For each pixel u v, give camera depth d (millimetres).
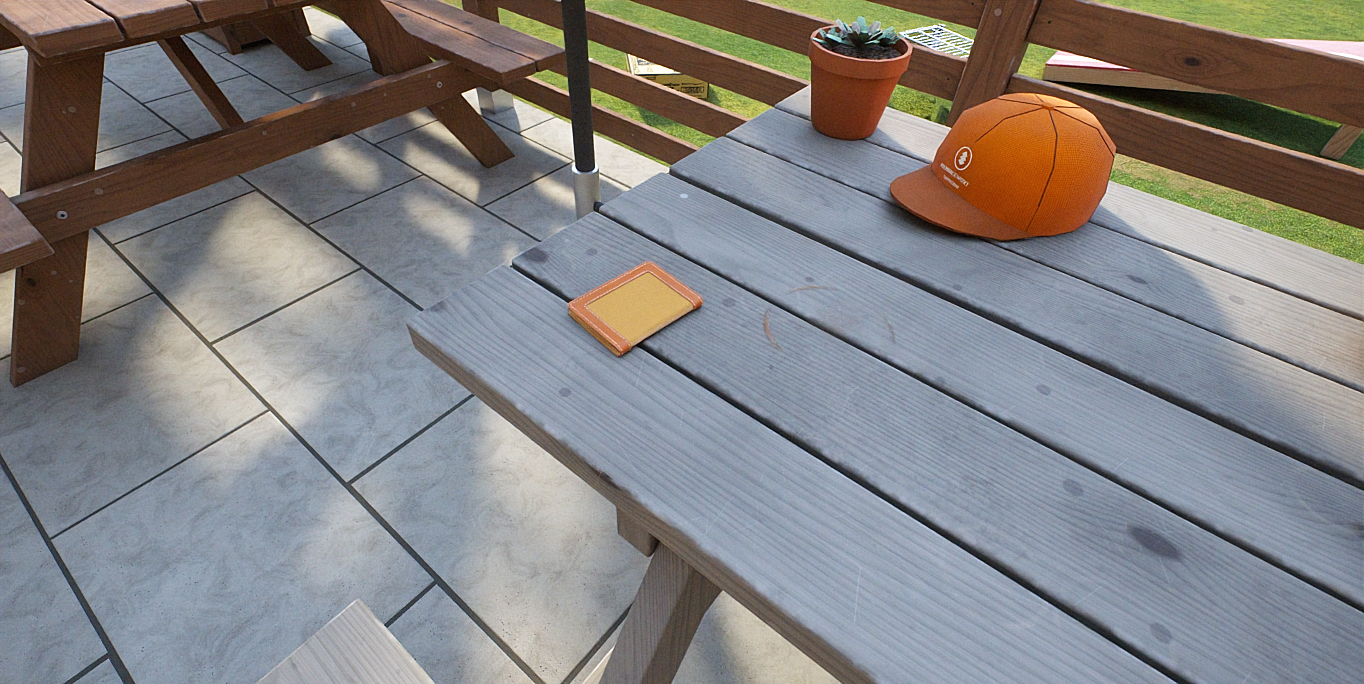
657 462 472
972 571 421
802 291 625
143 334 1561
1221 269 690
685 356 553
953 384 543
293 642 1063
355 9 1629
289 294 1690
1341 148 2514
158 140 2246
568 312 587
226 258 1788
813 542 431
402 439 1369
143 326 1581
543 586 1150
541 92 2304
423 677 639
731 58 1726
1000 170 680
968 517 450
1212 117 2790
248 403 1421
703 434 493
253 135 1539
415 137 2344
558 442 487
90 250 1787
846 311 606
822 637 387
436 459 1337
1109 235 722
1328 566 435
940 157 747
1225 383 558
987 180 690
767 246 677
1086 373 559
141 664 1029
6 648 1038
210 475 1285
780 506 450
